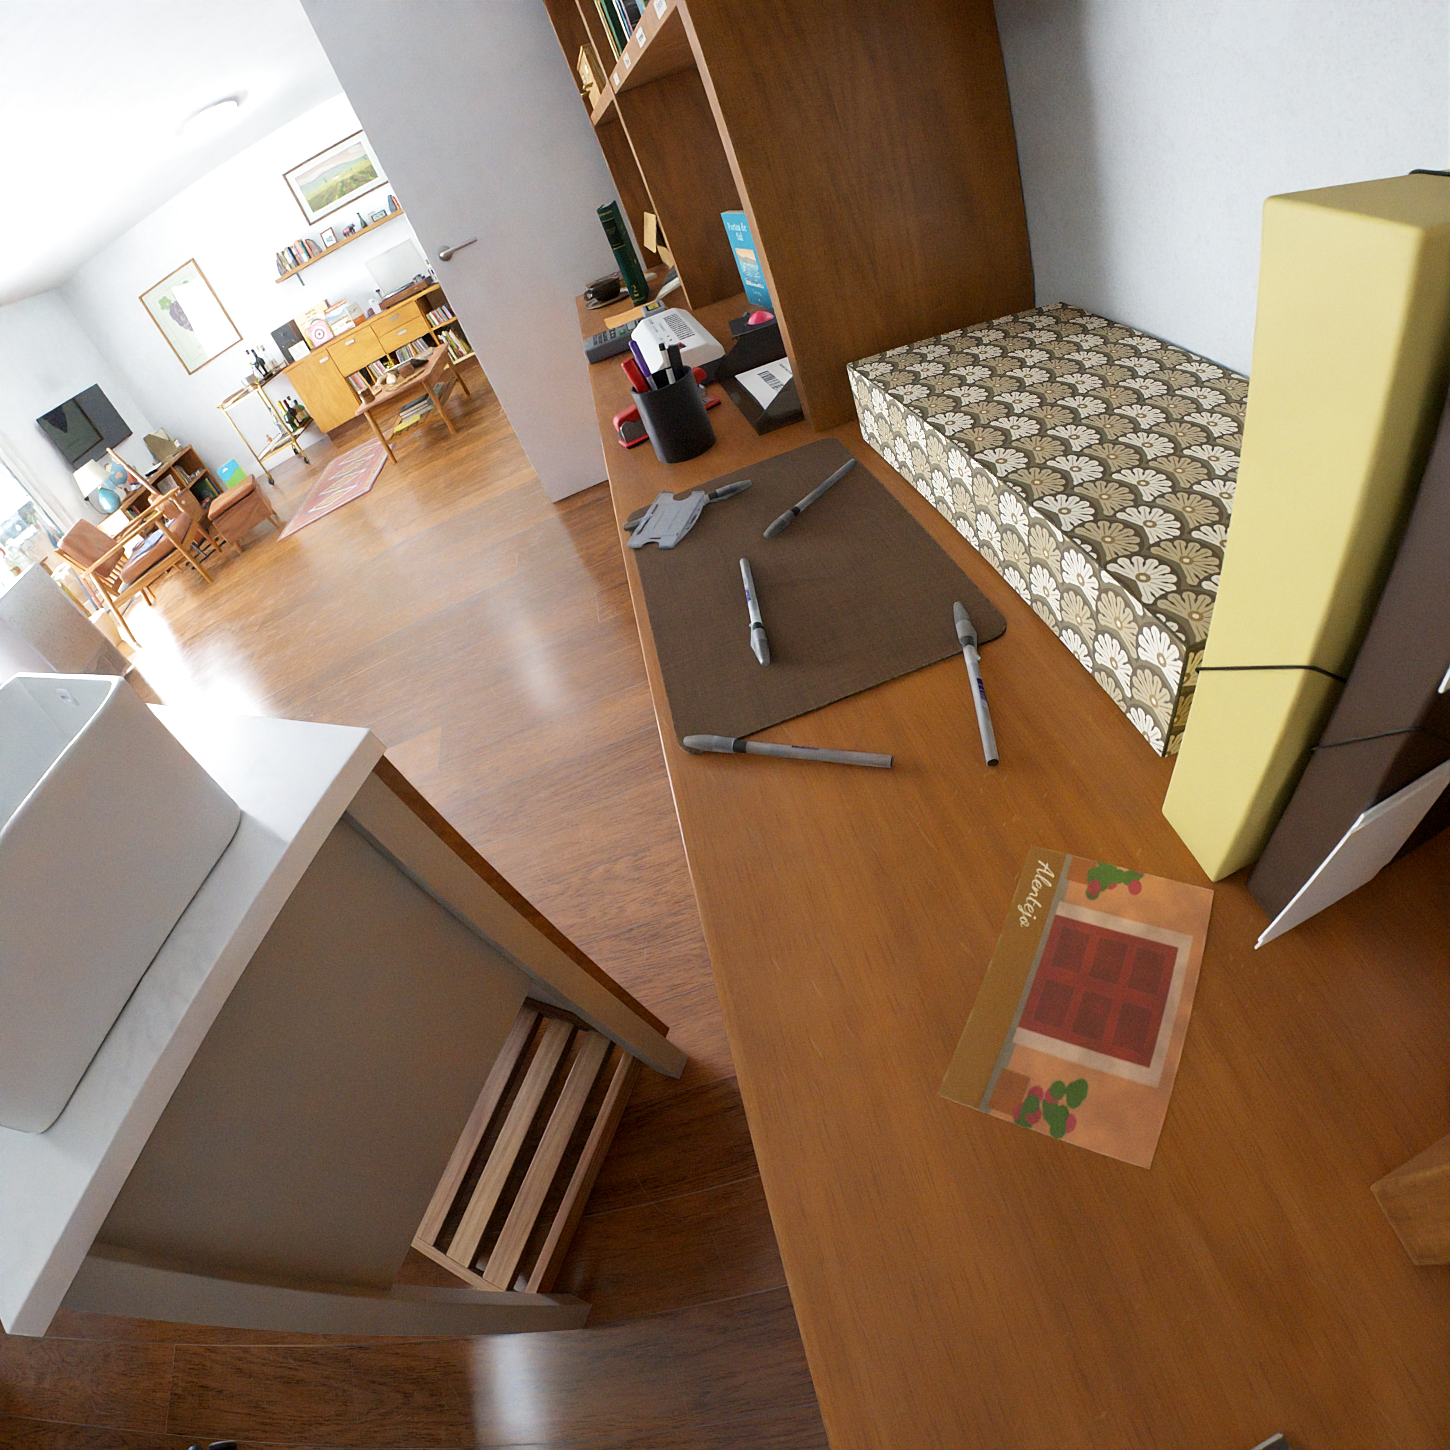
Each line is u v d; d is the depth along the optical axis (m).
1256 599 0.221
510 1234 0.843
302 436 5.727
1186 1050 0.270
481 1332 0.623
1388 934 0.260
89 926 0.372
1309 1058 0.243
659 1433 0.679
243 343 5.022
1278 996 0.267
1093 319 0.605
